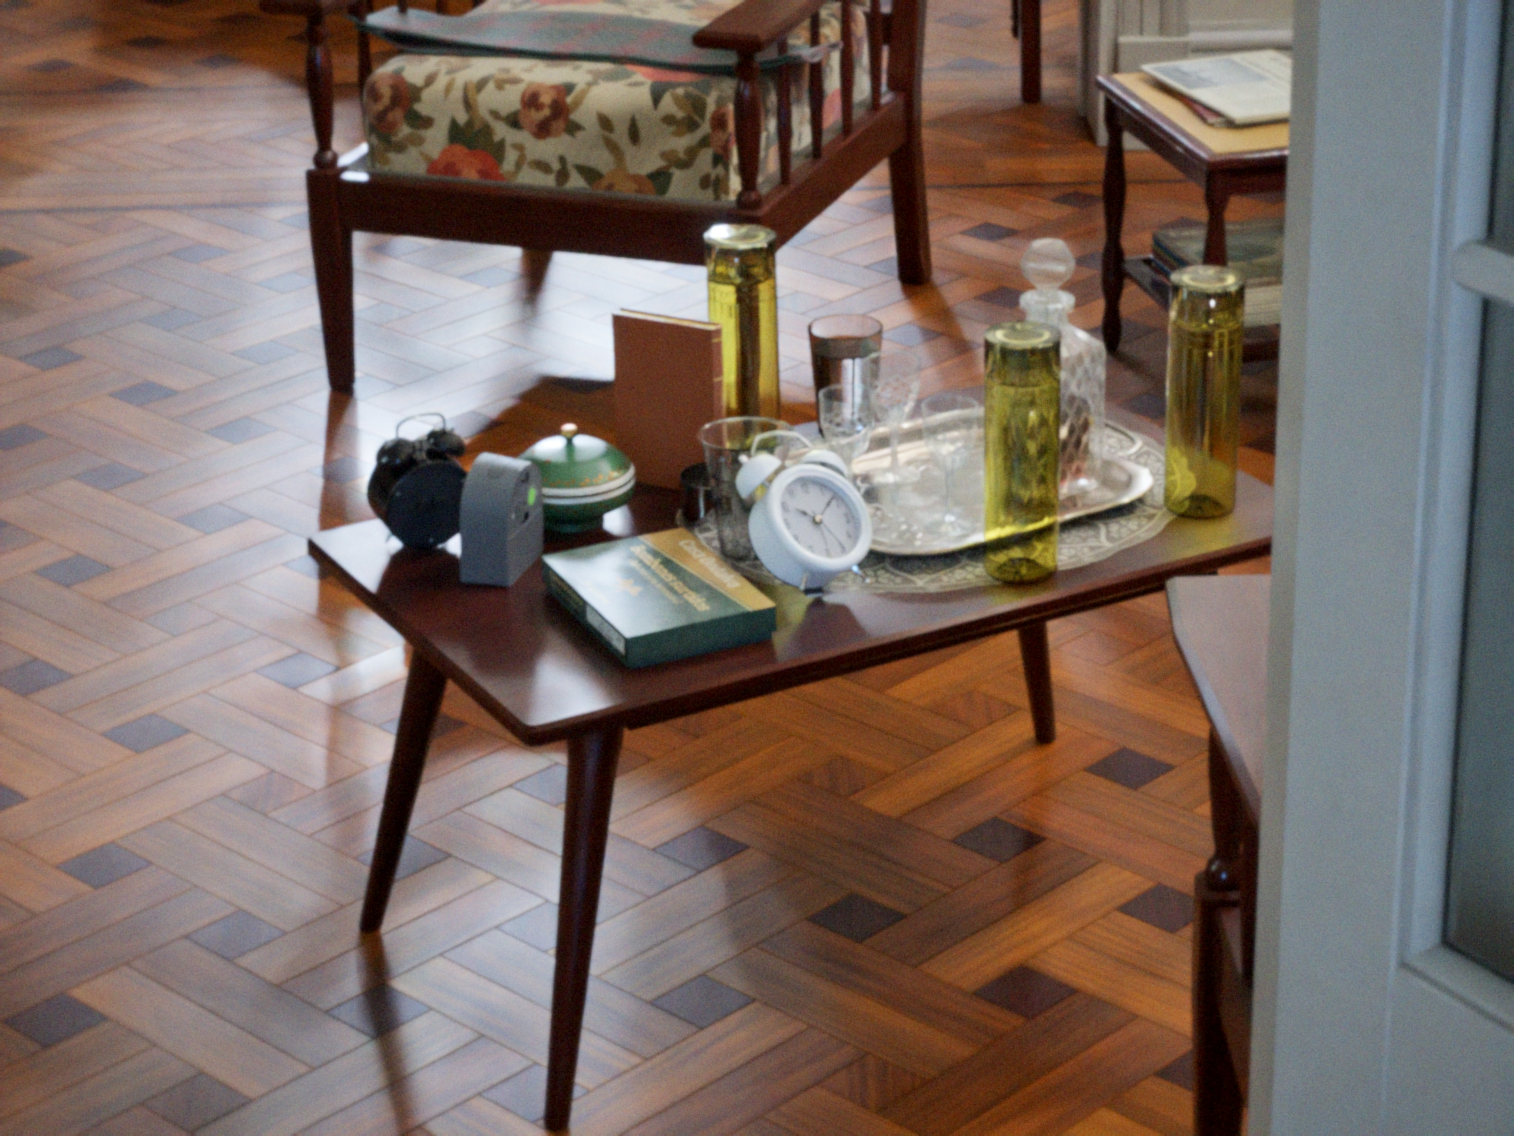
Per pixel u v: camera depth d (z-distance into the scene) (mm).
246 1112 3344
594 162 4889
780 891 3723
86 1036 3478
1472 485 1547
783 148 4891
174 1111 3348
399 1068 3412
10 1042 3469
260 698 4184
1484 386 1515
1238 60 5059
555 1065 3289
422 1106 3348
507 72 4931
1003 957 3586
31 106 6562
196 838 3859
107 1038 3473
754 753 4024
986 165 6097
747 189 4777
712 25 4674
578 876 3250
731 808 3900
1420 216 1488
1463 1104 1606
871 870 3762
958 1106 3329
